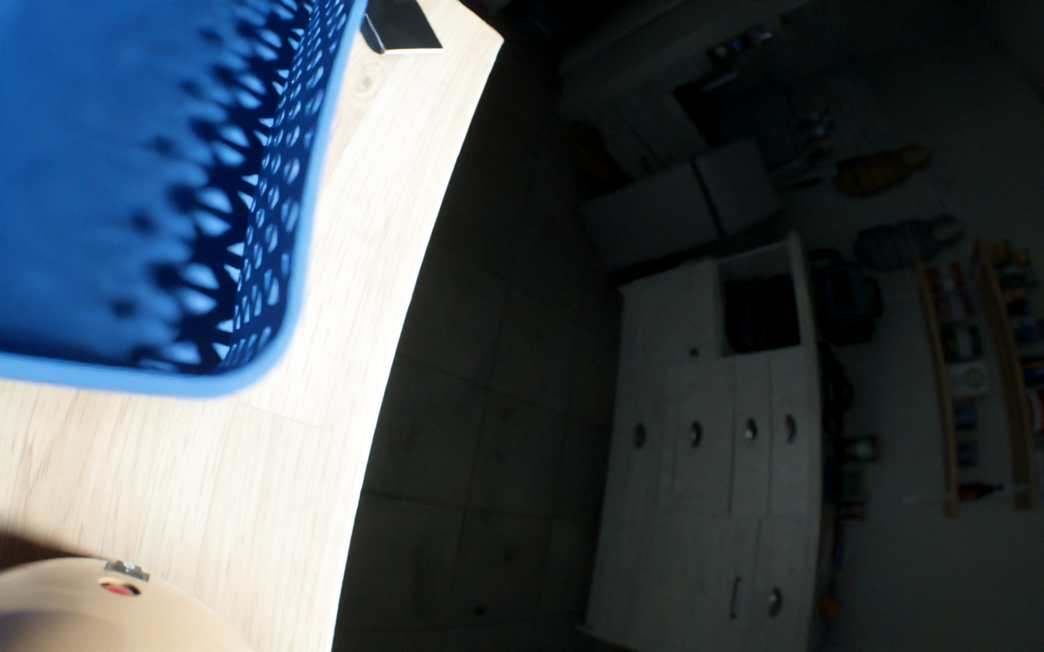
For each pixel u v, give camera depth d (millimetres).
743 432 1299
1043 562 629
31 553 79
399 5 250
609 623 1326
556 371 1628
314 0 203
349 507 181
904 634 911
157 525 120
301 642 145
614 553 1451
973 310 1087
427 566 1091
